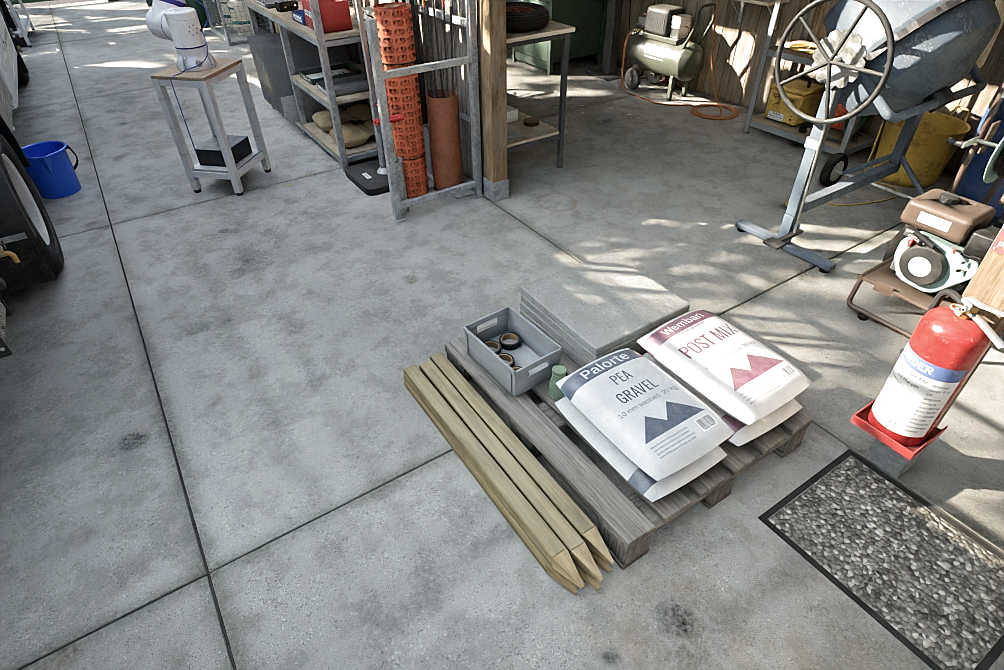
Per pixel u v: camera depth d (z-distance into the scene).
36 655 1.470
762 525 1.724
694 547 1.673
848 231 3.063
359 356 2.345
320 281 2.773
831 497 1.785
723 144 4.018
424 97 3.480
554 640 1.479
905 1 2.311
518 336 2.173
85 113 4.741
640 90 4.985
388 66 2.970
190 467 1.924
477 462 1.799
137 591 1.597
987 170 2.204
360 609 1.548
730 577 1.601
